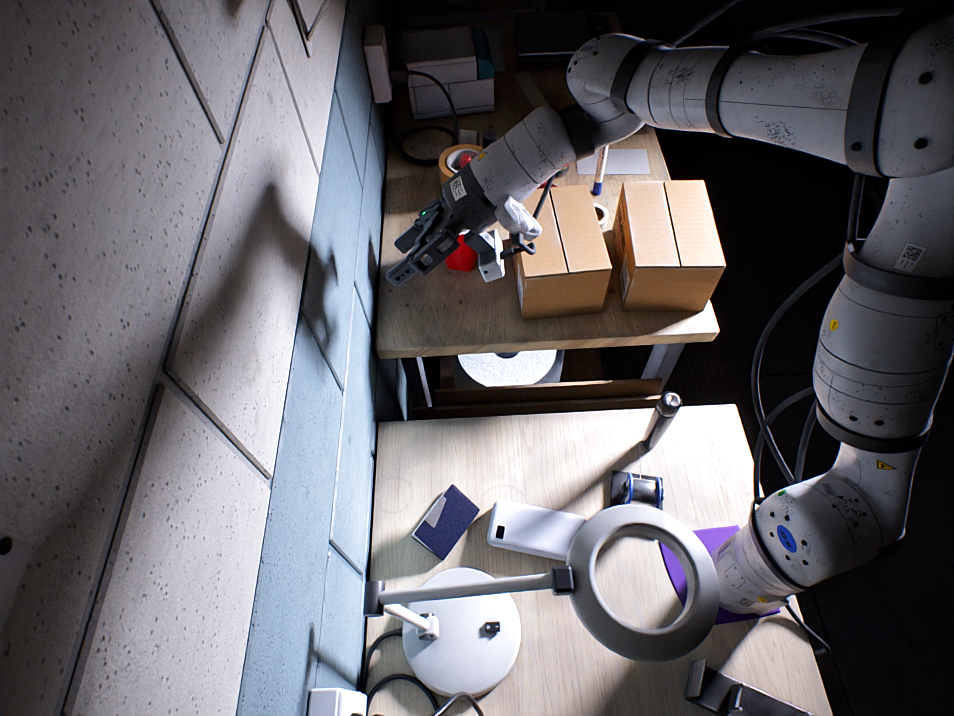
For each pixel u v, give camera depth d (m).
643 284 0.960
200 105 0.423
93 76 0.298
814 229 2.220
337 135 0.837
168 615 0.340
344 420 0.786
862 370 0.459
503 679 0.788
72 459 0.268
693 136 2.546
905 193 0.433
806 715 0.719
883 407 0.466
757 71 0.432
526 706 0.774
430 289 1.075
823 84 0.384
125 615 0.300
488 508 0.920
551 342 1.002
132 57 0.333
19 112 0.247
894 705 1.398
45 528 0.250
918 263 0.426
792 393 1.855
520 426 0.993
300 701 0.556
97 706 0.276
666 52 0.530
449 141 1.301
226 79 0.461
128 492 0.312
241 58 0.494
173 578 0.347
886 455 0.516
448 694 0.773
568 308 1.005
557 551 0.856
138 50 0.340
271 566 0.501
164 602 0.336
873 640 1.473
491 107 1.332
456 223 0.679
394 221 1.175
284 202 0.585
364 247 0.991
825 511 0.565
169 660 0.338
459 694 0.650
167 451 0.348
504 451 0.970
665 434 0.971
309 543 0.608
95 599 0.283
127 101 0.326
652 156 1.237
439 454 0.974
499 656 0.790
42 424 0.251
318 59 0.751
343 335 0.807
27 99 0.252
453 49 1.247
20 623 0.234
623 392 1.193
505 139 0.652
